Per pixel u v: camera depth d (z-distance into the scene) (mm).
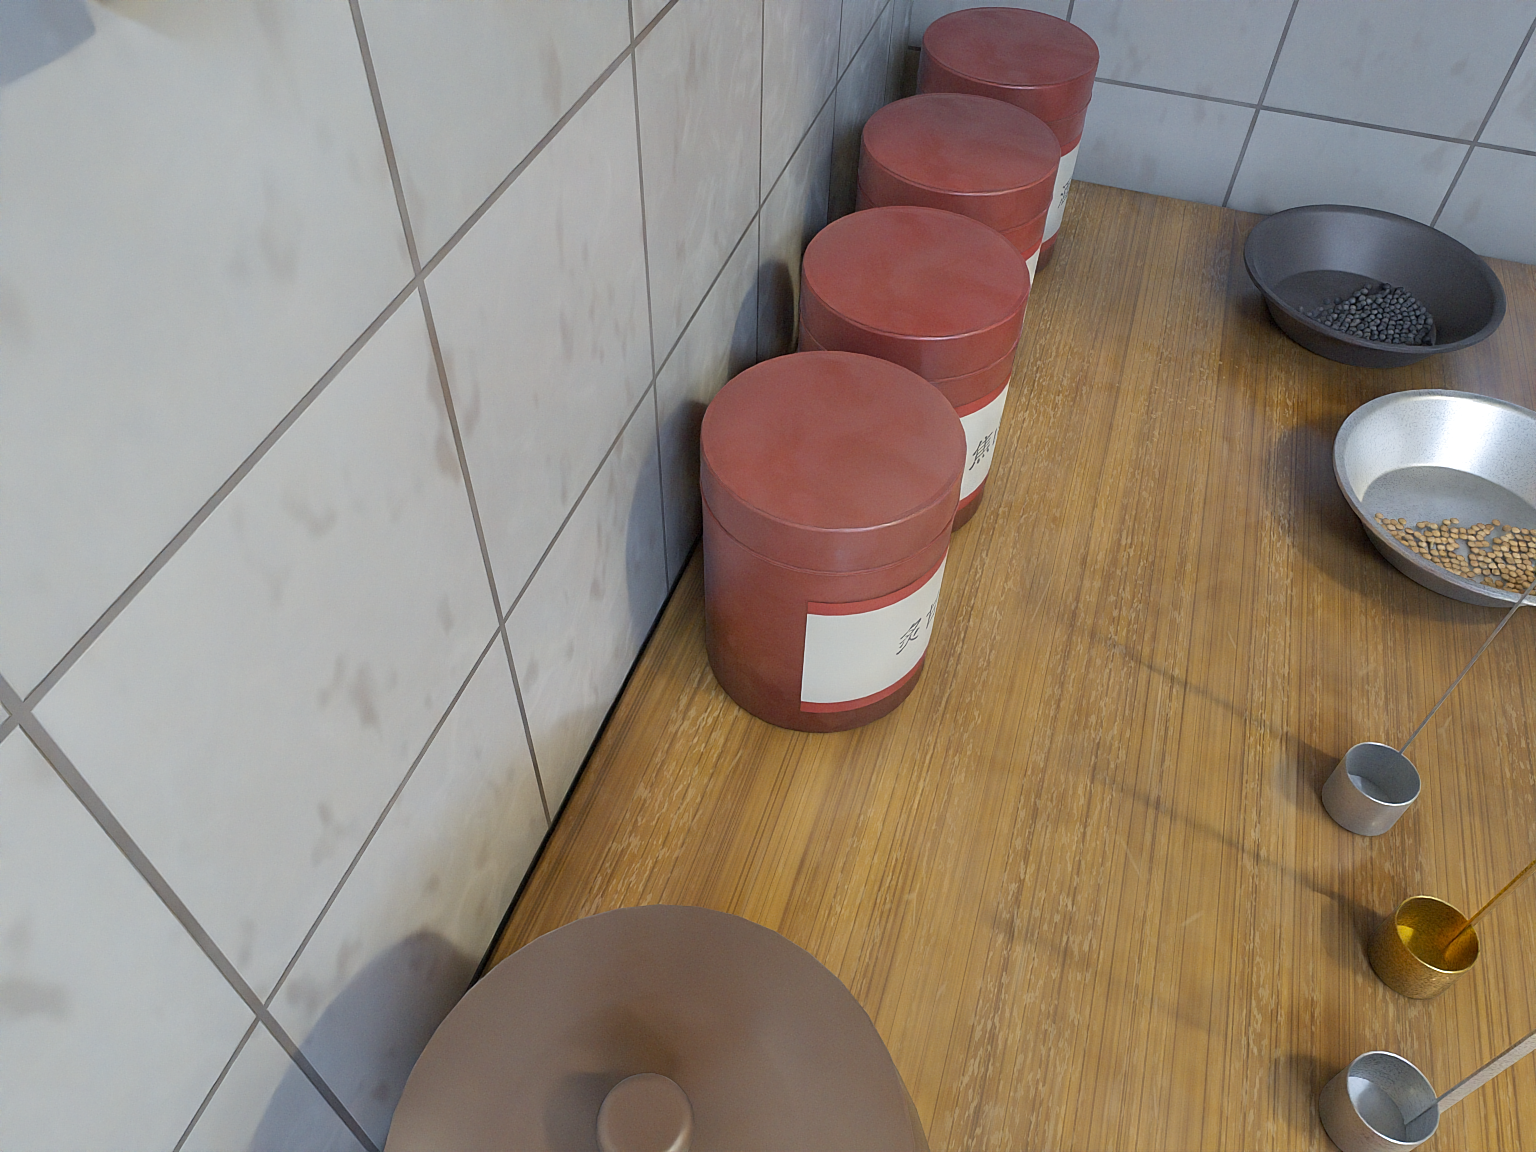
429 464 346
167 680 257
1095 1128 459
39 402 206
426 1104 290
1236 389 767
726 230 572
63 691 229
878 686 558
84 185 204
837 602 501
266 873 316
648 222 468
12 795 223
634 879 524
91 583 229
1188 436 734
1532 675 616
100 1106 272
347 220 278
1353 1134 444
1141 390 763
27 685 219
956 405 589
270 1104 350
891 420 509
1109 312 819
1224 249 877
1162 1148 455
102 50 200
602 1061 292
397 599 348
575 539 478
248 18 231
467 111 318
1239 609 640
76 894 246
